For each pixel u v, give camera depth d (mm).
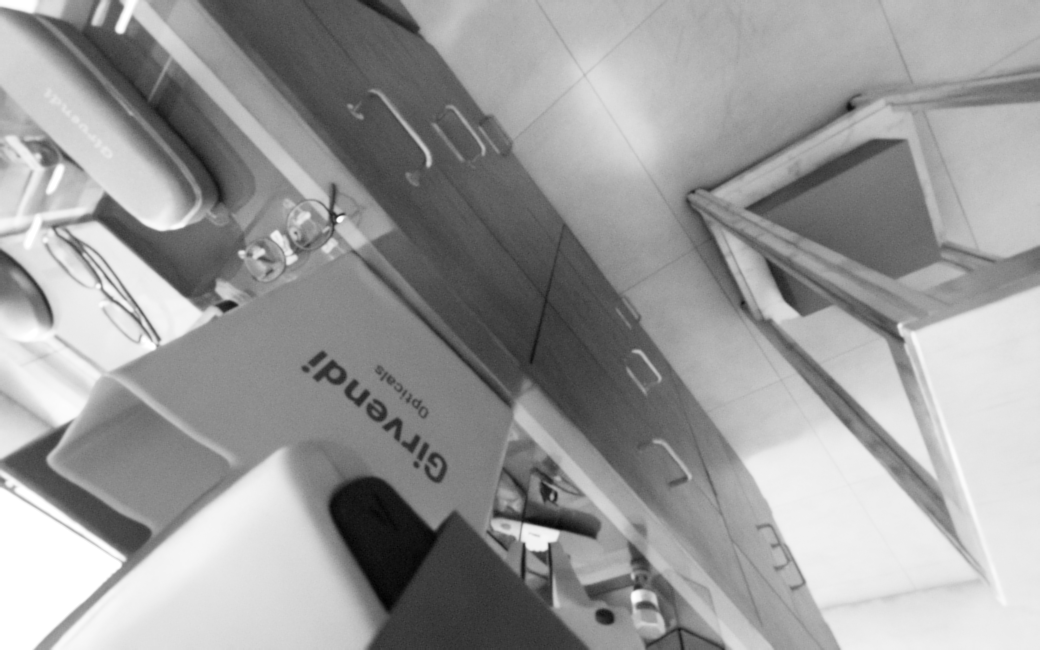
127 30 475
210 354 195
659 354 1178
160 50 527
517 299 488
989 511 401
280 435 199
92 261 367
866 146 828
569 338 569
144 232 608
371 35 594
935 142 946
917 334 331
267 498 52
